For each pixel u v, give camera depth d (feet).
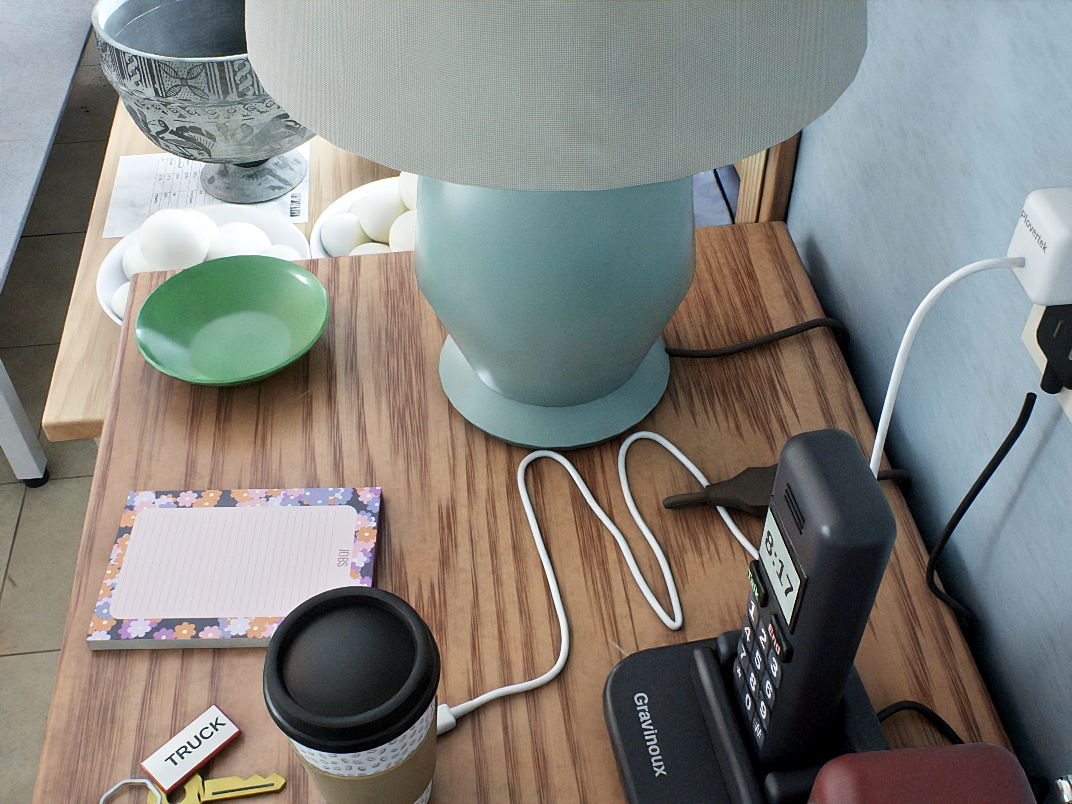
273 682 1.361
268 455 2.085
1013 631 1.768
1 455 5.889
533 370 1.929
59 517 5.610
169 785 1.634
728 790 1.565
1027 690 1.740
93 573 1.911
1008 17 1.617
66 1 7.599
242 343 2.269
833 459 1.245
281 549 1.908
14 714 4.886
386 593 1.442
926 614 1.840
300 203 3.478
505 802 1.633
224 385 2.101
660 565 1.906
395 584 1.890
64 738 1.708
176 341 2.244
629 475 2.044
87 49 8.668
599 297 1.804
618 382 2.055
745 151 1.435
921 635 1.813
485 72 1.324
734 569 1.903
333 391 2.194
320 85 1.440
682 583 1.885
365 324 2.323
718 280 2.404
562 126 1.352
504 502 2.005
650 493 2.016
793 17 1.380
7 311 6.647
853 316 2.328
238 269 2.328
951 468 1.935
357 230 3.091
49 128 6.570
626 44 1.303
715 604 1.857
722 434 2.109
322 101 1.450
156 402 2.179
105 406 2.908
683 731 1.648
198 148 3.172
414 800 1.536
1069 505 1.573
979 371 1.802
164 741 1.703
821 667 1.353
